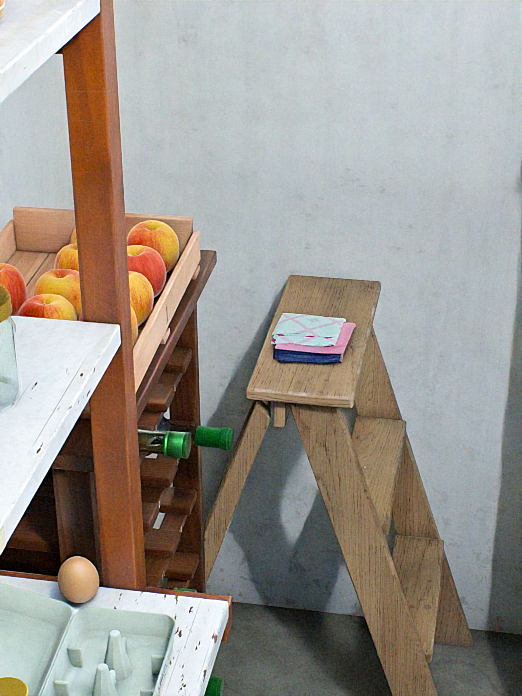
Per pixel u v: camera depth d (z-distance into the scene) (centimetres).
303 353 210.4
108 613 137.6
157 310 160.0
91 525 148.2
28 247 184.1
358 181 228.8
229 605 147.0
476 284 233.9
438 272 234.1
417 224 230.6
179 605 143.2
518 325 236.1
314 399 201.1
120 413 135.2
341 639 265.9
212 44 222.2
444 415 247.3
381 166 226.8
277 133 227.4
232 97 225.8
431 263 233.5
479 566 261.5
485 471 251.3
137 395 153.7
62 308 156.4
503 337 237.7
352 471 208.3
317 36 218.4
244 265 240.1
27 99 194.2
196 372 194.9
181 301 174.3
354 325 218.2
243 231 237.0
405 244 232.7
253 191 233.1
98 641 138.0
